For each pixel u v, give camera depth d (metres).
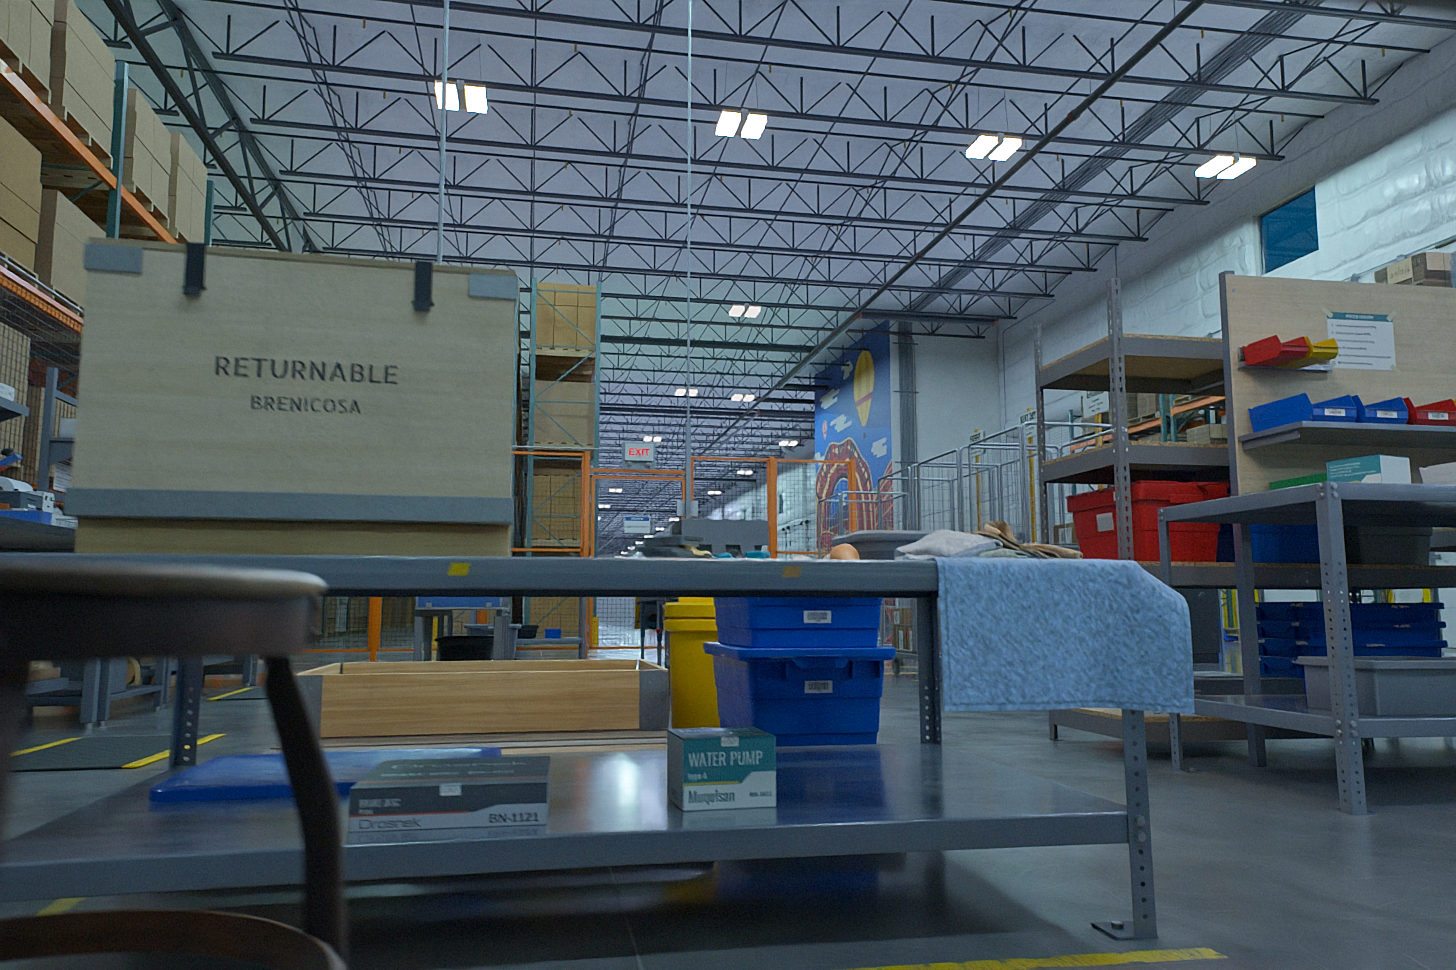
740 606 2.811
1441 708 2.893
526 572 1.558
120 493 1.521
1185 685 1.705
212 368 1.573
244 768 2.068
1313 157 18.681
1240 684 3.825
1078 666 1.716
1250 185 20.273
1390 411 3.438
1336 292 3.822
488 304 1.678
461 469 1.636
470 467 1.640
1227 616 19.929
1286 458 3.698
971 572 1.691
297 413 1.592
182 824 1.621
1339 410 3.401
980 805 1.754
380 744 3.003
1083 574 1.730
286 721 0.605
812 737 2.694
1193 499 3.864
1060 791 1.895
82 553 1.448
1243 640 3.616
